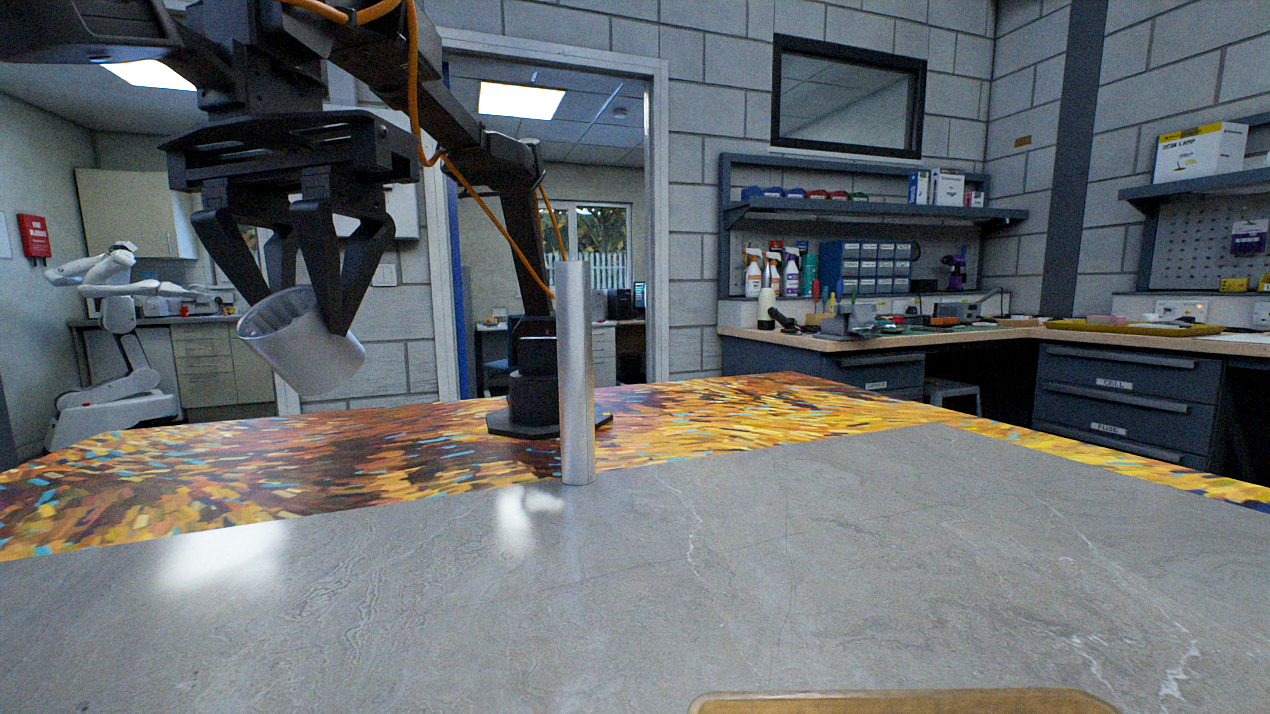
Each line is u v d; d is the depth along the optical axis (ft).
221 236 0.849
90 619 1.053
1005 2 8.543
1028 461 1.875
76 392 10.083
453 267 6.554
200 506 1.612
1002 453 1.966
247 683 0.873
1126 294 6.687
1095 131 7.454
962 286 9.061
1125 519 1.411
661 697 0.828
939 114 8.558
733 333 7.134
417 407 2.924
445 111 1.340
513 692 0.843
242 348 13.045
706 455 2.012
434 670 0.895
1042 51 8.055
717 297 7.558
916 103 8.393
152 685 0.872
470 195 1.861
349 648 0.954
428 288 6.168
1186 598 1.059
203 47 0.697
